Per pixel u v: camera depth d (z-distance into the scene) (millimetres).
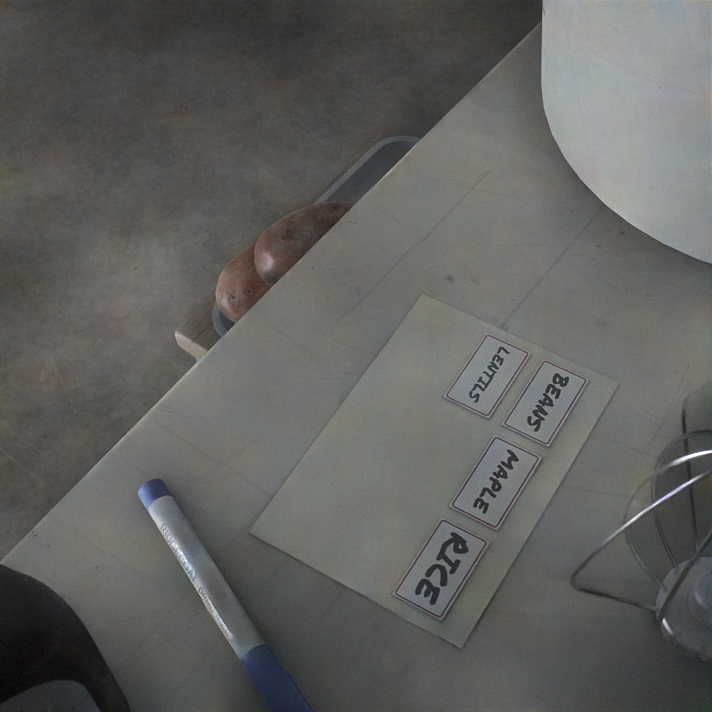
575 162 642
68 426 1628
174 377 1665
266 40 2041
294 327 604
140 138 1924
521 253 624
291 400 580
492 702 494
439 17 2055
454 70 1979
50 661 378
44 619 379
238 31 2057
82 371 1677
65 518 549
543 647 506
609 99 577
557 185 649
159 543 541
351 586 524
